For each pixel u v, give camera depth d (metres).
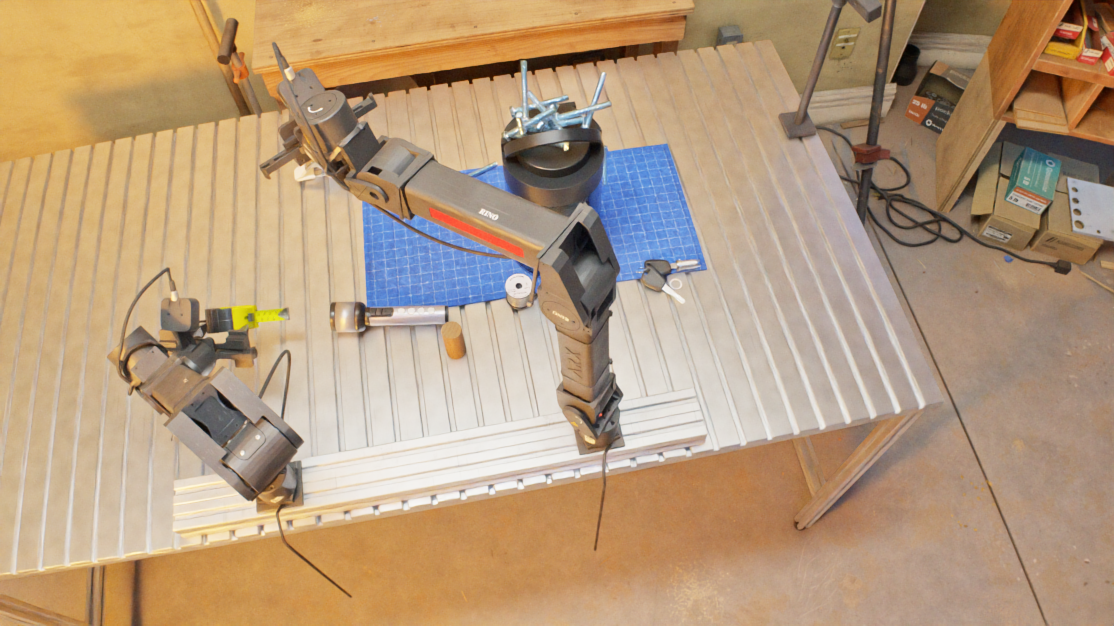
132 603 1.866
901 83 2.727
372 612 1.862
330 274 1.401
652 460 1.211
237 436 0.810
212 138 1.554
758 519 1.970
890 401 1.257
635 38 1.686
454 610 1.865
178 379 0.902
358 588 1.891
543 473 1.196
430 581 1.899
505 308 1.349
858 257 1.399
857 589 1.878
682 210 1.447
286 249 1.415
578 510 1.987
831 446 2.065
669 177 1.486
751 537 1.947
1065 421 2.090
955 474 2.020
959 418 2.109
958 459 2.041
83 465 1.208
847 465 1.587
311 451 1.222
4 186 1.503
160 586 1.888
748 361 1.295
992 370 2.171
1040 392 2.135
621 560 1.923
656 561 1.921
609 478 2.028
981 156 2.219
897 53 2.435
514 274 1.319
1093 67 1.886
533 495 2.007
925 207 2.440
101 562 1.145
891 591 1.874
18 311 1.354
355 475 1.160
